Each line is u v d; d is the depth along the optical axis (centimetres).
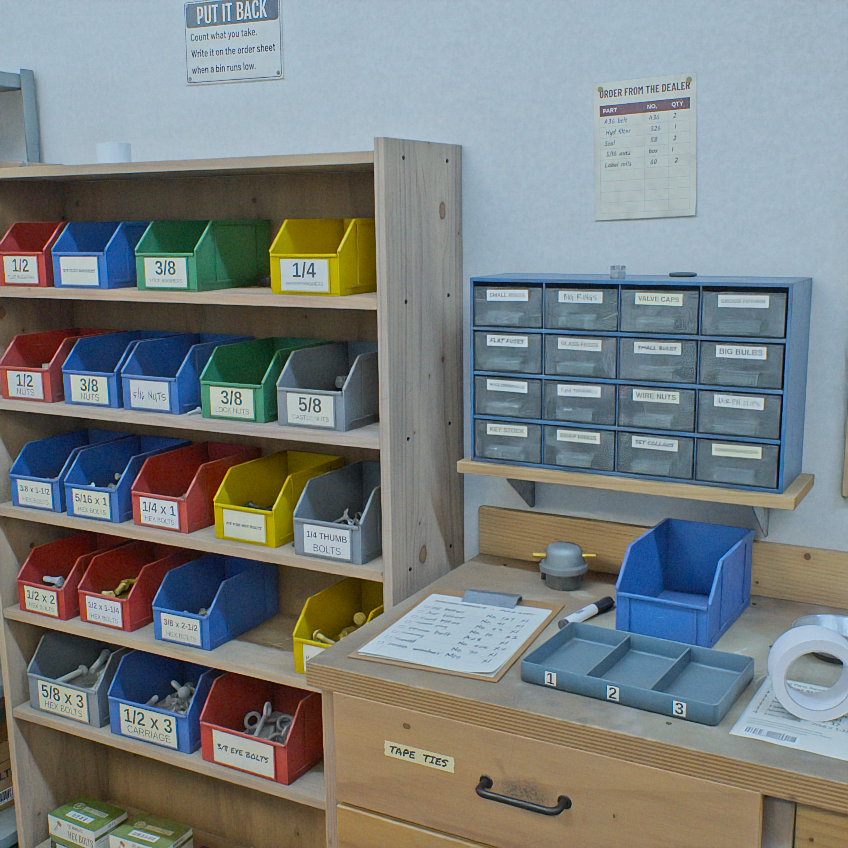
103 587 230.6
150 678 235.5
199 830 253.0
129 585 237.4
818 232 165.4
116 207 232.2
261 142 212.1
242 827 246.7
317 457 216.8
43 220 234.7
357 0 196.5
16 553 235.8
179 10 216.0
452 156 188.5
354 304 176.6
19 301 230.9
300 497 193.5
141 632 219.4
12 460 232.8
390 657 154.0
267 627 221.2
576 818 137.1
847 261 164.1
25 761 242.8
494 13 184.3
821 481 171.7
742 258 171.6
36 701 237.0
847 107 160.4
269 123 210.4
